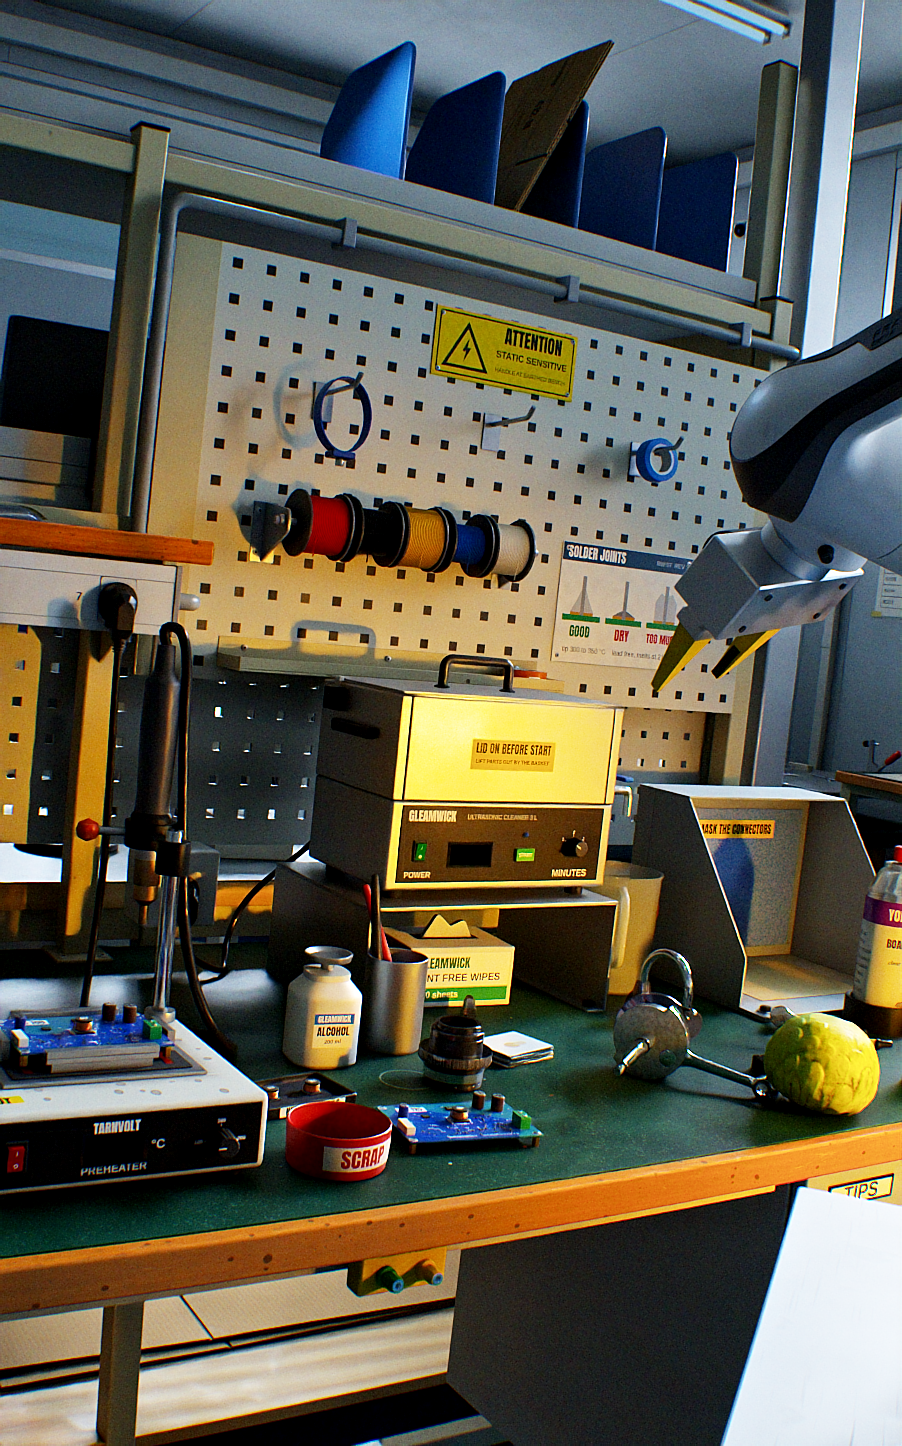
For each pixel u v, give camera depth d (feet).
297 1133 3.262
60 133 4.549
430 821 4.549
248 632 5.091
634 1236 4.555
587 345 5.708
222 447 4.957
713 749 6.431
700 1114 3.950
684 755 6.462
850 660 15.413
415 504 5.383
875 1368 2.560
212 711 5.247
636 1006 4.221
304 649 5.208
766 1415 2.370
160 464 4.849
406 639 5.431
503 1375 5.120
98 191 5.301
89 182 5.184
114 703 4.055
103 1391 5.362
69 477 4.856
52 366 5.480
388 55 5.667
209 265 4.853
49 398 5.507
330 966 4.069
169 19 14.865
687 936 5.332
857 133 15.370
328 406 5.141
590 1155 3.564
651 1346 4.451
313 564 5.193
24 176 5.168
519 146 6.159
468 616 5.564
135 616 4.123
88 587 4.040
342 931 4.537
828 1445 2.286
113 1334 5.299
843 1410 2.403
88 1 14.519
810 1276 2.936
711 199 6.536
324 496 5.183
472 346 5.426
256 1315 6.381
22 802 4.916
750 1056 4.550
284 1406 5.745
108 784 4.076
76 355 5.516
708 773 6.525
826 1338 2.666
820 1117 4.012
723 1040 4.705
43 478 4.810
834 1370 2.543
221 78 15.620
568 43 14.524
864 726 15.201
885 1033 4.944
